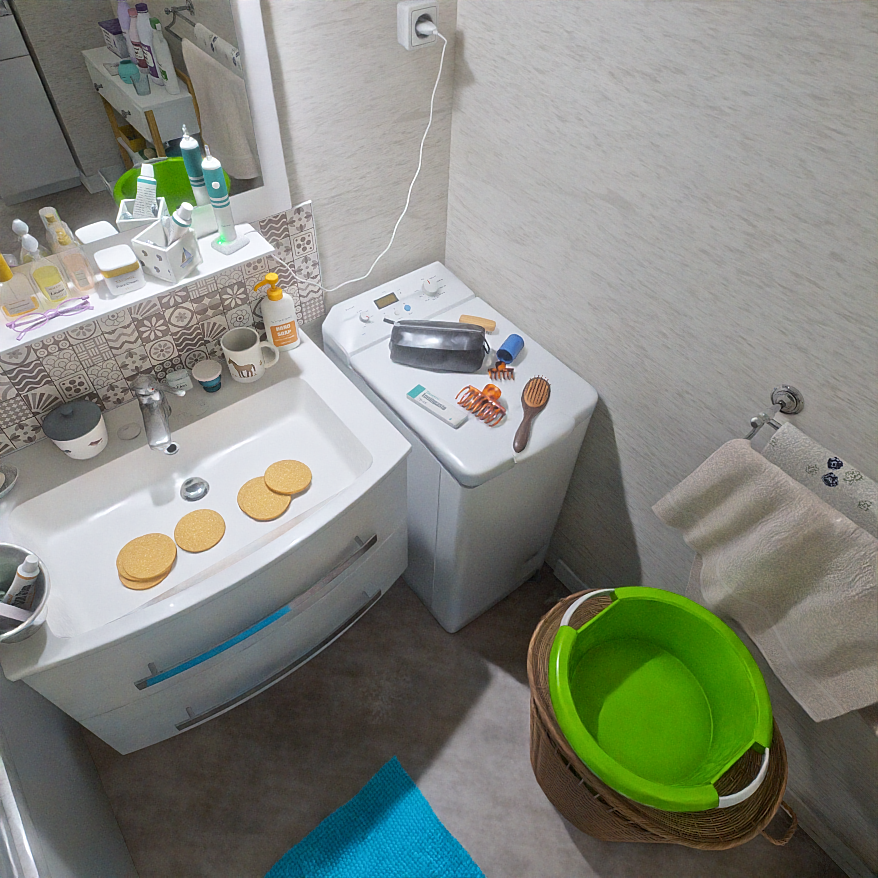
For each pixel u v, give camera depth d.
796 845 1.576
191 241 1.118
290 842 1.554
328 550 1.279
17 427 1.247
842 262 0.911
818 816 1.539
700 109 0.974
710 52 0.923
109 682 1.143
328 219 1.405
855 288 0.913
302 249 1.402
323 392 1.401
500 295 1.601
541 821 1.596
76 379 1.261
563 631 1.172
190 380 1.385
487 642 1.891
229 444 1.420
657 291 1.200
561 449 1.479
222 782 1.635
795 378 1.054
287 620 1.338
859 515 0.985
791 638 1.151
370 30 1.193
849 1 0.767
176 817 1.582
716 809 1.117
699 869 1.539
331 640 1.560
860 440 1.013
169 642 1.138
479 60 1.291
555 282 1.415
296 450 1.422
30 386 1.210
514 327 1.568
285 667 1.404
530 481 1.482
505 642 1.892
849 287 0.919
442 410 1.364
